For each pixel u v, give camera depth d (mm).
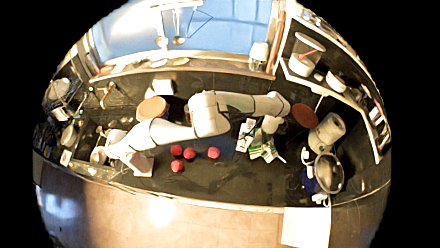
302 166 813
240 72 660
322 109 760
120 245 1273
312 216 875
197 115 333
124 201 1472
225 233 1370
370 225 296
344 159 745
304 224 952
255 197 747
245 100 390
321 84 472
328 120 678
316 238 749
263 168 808
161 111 788
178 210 1455
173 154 799
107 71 712
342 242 482
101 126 1090
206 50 657
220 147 856
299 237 966
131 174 790
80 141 908
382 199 250
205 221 1417
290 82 655
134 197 1494
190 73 712
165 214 1436
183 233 1367
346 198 567
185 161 822
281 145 865
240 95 377
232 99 371
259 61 591
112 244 1266
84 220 1337
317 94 668
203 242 1335
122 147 457
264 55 556
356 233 394
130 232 1343
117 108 991
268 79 675
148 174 782
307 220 926
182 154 838
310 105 764
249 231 1376
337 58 391
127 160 601
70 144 848
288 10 298
